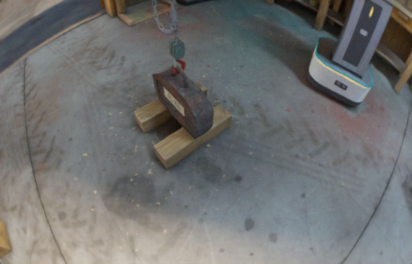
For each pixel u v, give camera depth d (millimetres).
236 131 1217
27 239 760
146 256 821
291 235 886
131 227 895
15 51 1896
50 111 1277
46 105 1311
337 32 2119
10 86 1471
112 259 794
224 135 1199
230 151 1143
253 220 935
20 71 1602
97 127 1208
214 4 2251
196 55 1612
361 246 807
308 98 1393
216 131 1156
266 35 1853
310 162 1111
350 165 1097
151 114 1142
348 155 1137
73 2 2690
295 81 1487
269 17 2114
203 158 1116
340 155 1137
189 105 906
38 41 1945
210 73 1491
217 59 1588
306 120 1280
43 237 792
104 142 1150
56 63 1614
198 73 1487
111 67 1532
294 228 905
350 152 1149
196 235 892
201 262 819
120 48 1685
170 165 1061
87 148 1122
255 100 1357
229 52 1649
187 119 1012
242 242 875
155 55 1610
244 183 1042
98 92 1376
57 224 851
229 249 856
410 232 783
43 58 1692
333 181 1041
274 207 970
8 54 1886
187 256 834
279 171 1080
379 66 1798
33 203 892
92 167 1057
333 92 1330
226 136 1196
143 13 2091
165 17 2020
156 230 896
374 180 1031
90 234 851
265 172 1077
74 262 752
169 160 1020
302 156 1132
